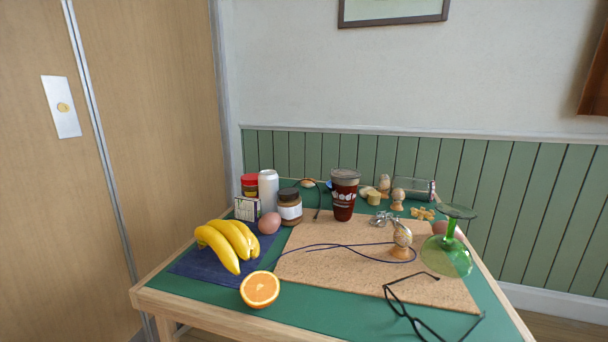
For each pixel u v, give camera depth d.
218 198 1.347
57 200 0.631
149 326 0.951
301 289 0.497
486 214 1.183
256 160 1.456
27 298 0.589
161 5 0.888
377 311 0.447
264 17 1.215
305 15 1.160
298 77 1.253
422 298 0.470
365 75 1.162
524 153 1.068
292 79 1.264
